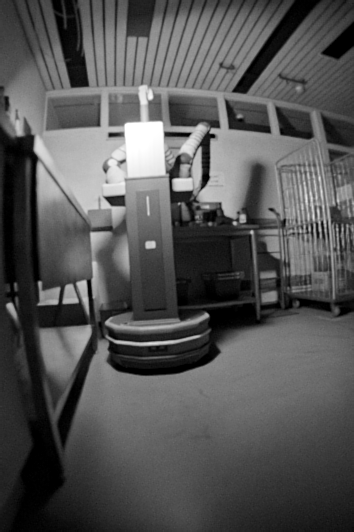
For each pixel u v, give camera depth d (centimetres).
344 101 297.4
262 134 306.6
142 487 59.0
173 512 50.1
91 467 66.7
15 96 172.2
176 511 50.3
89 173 269.8
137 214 143.4
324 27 175.4
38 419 58.7
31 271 59.9
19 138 56.0
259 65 257.8
